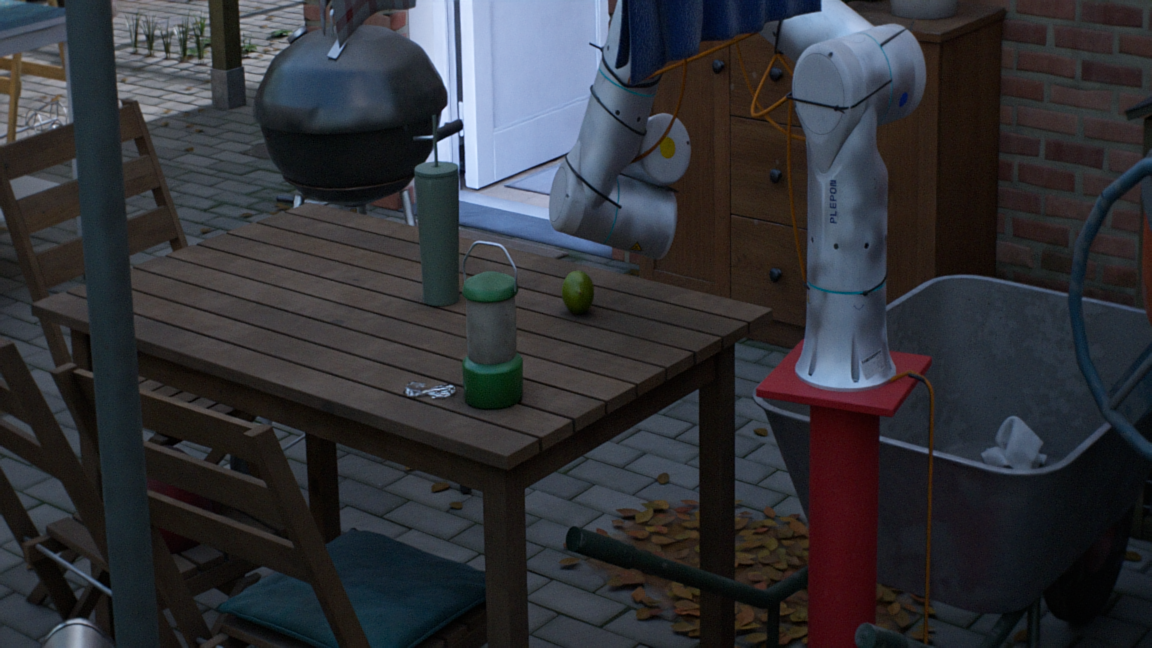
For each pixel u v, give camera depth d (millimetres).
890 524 3416
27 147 4209
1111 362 3886
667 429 5223
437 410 3104
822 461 3051
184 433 2802
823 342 2996
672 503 4803
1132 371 3118
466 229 6911
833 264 2960
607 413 3122
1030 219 5553
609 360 3278
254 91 9044
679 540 4582
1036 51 5437
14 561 4625
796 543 4521
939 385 4031
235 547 2928
